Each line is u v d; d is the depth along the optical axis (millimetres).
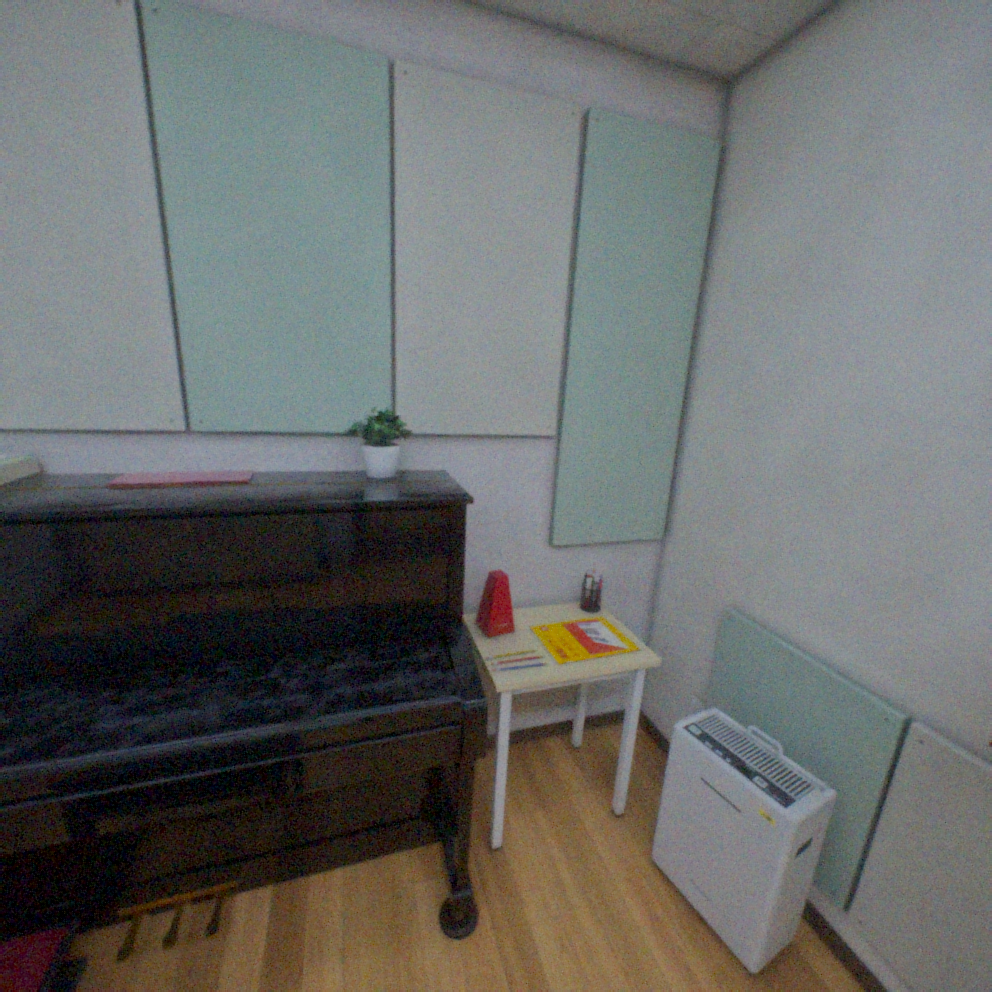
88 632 1015
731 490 1591
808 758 1319
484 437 1599
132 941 1158
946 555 1023
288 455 1426
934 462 1039
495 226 1407
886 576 1139
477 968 1217
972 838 972
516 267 1457
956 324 994
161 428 1282
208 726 923
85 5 1034
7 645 975
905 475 1094
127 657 1052
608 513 1796
